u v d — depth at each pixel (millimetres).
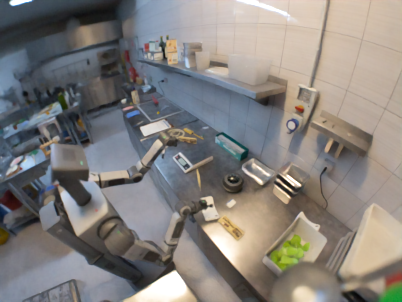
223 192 1042
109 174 840
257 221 876
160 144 905
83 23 3018
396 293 91
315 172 917
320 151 841
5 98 2235
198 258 1450
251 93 747
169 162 1256
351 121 630
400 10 249
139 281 1039
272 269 631
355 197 721
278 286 305
